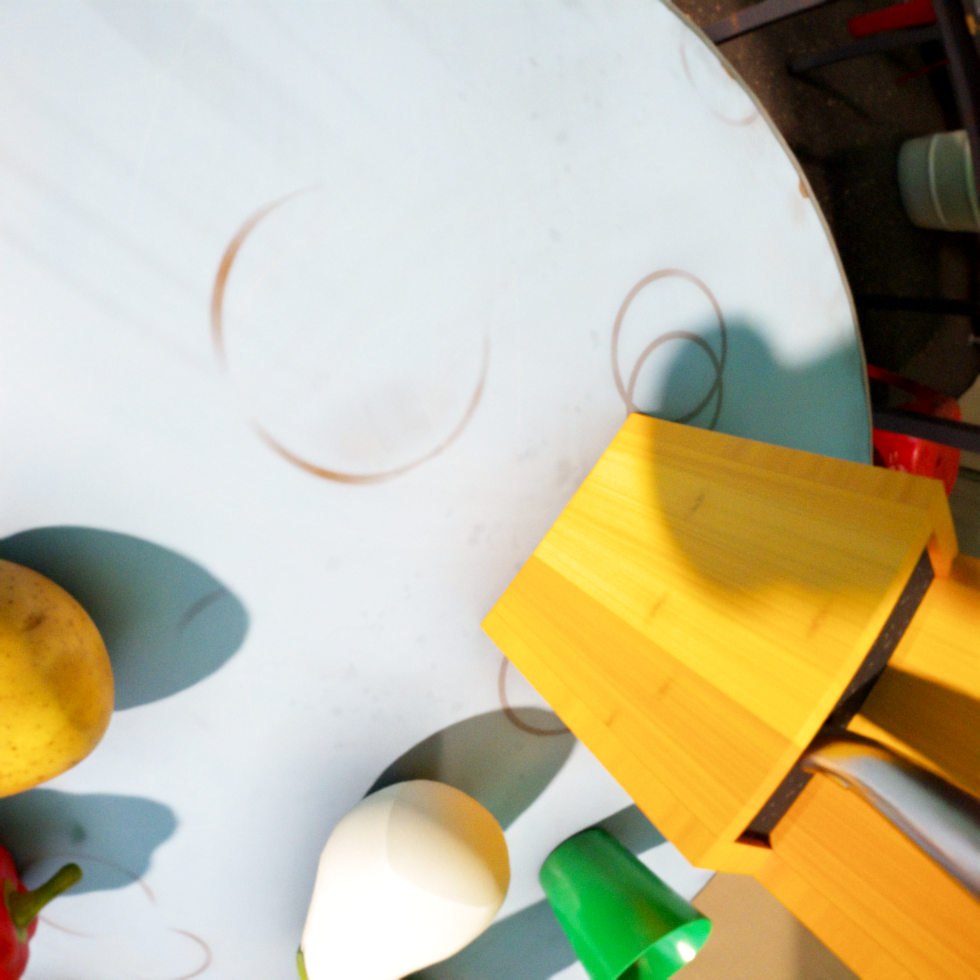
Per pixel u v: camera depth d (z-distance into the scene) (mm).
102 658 148
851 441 325
